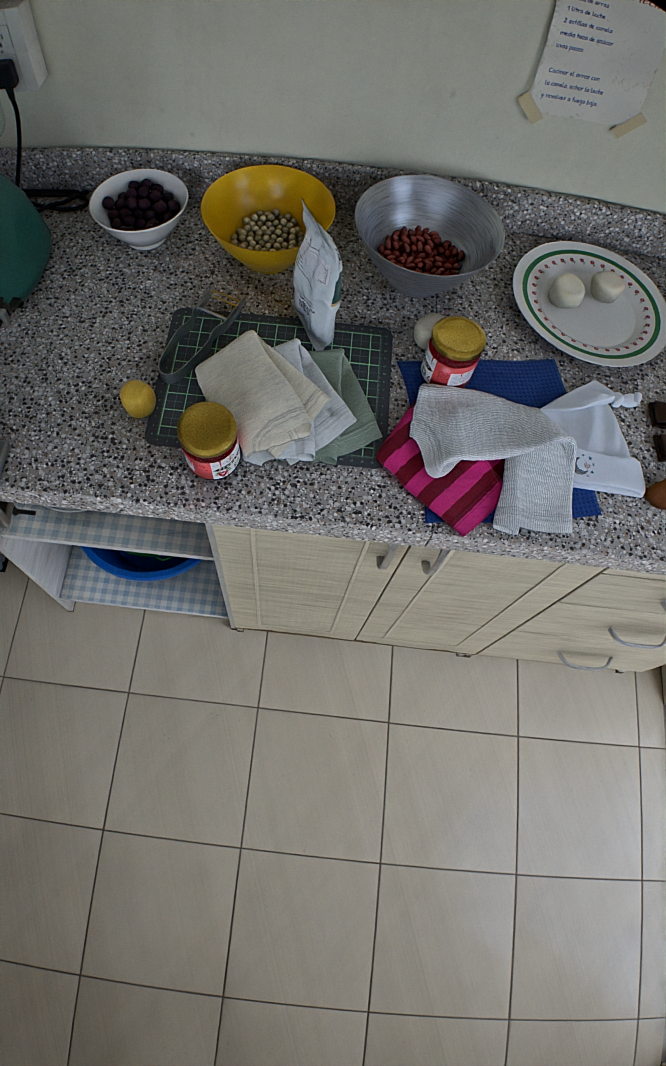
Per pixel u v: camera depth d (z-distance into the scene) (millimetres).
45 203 862
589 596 975
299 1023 1245
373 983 1276
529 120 709
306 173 773
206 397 718
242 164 807
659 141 696
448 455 670
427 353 715
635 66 602
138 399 694
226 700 1485
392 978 1280
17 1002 1239
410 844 1380
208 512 695
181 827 1383
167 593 1455
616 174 758
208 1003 1255
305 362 734
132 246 823
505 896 1343
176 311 785
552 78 645
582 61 615
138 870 1348
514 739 1466
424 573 883
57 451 712
